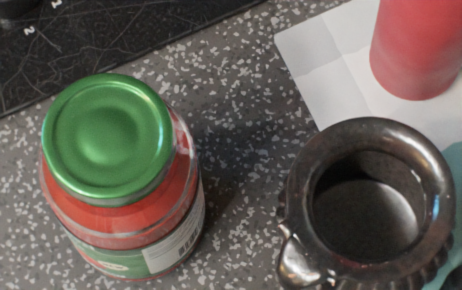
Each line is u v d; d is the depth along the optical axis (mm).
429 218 650
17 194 751
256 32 776
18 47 769
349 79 766
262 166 754
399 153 662
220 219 745
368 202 739
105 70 766
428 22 645
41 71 765
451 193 647
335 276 639
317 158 657
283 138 758
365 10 778
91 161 590
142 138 592
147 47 768
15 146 759
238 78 768
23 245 743
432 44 672
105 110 596
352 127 658
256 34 776
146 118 595
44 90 762
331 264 642
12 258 741
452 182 648
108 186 586
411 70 713
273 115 762
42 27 773
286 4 781
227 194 749
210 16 773
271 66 770
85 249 673
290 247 645
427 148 653
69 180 586
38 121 763
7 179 754
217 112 763
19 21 774
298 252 644
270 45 774
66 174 587
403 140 657
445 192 648
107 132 592
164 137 591
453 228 679
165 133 591
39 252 742
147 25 772
